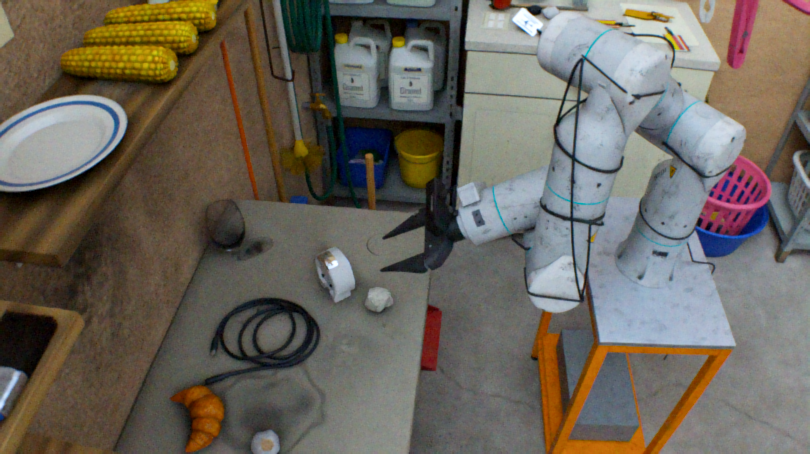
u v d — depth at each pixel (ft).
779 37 6.867
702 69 5.817
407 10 6.365
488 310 7.226
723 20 6.853
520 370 6.616
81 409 3.059
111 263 3.291
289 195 6.785
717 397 6.281
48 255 1.848
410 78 7.027
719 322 4.050
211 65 4.389
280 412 3.579
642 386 6.422
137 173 3.496
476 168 7.139
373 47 6.958
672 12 6.528
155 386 3.701
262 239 4.638
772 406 6.161
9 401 1.383
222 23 3.002
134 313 3.585
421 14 6.377
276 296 4.231
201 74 4.236
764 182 7.435
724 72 7.331
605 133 2.705
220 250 4.557
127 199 3.410
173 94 2.553
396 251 4.532
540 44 2.825
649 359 6.671
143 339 3.717
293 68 6.479
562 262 3.183
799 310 7.098
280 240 4.628
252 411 3.583
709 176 3.518
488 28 6.169
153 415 3.553
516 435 6.055
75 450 2.434
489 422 6.168
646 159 6.703
